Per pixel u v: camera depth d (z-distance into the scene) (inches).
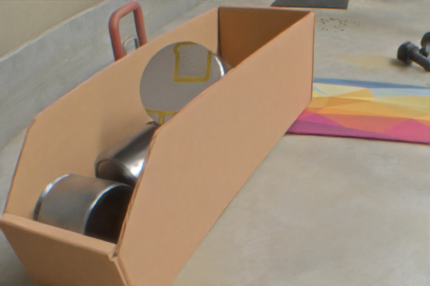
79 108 10.55
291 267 11.41
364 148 15.59
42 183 9.98
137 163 10.53
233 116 11.46
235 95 11.17
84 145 11.17
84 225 9.02
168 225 9.91
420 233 12.54
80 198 9.20
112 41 16.24
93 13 19.33
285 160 14.84
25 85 16.05
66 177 9.83
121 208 10.16
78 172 11.22
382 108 17.67
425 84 20.15
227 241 11.98
